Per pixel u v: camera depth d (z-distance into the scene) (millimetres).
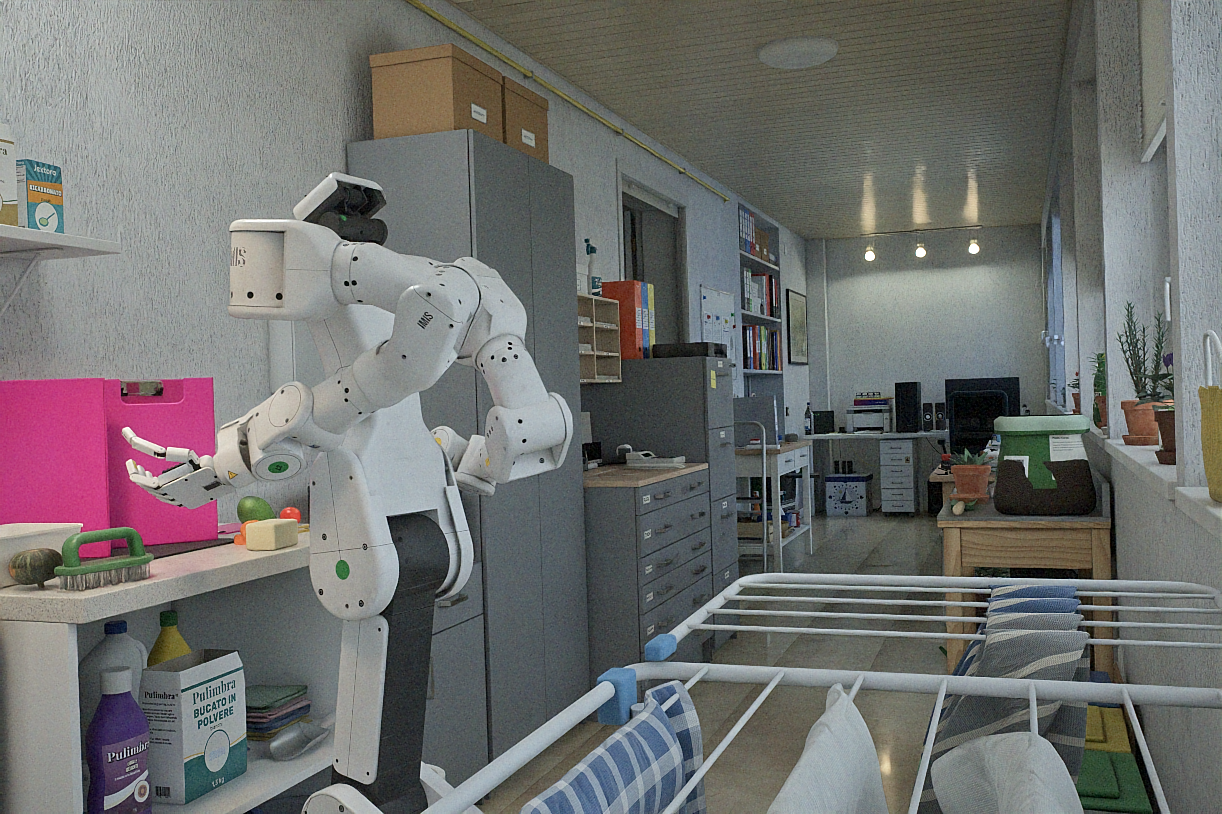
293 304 1566
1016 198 8980
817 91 5550
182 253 2776
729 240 8109
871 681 949
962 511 3183
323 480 1748
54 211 2244
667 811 656
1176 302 1758
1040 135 6705
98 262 2521
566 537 3911
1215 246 1704
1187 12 1712
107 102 2559
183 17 2803
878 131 6463
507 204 3533
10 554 1760
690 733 906
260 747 2339
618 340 5052
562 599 3862
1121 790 2041
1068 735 983
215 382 2876
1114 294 3138
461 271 1611
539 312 3746
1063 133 5507
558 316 3900
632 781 754
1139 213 3114
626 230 7169
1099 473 3355
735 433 7450
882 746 3714
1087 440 4201
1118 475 2904
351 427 1783
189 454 1688
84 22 2502
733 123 6165
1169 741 2013
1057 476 3102
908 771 3465
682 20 4427
